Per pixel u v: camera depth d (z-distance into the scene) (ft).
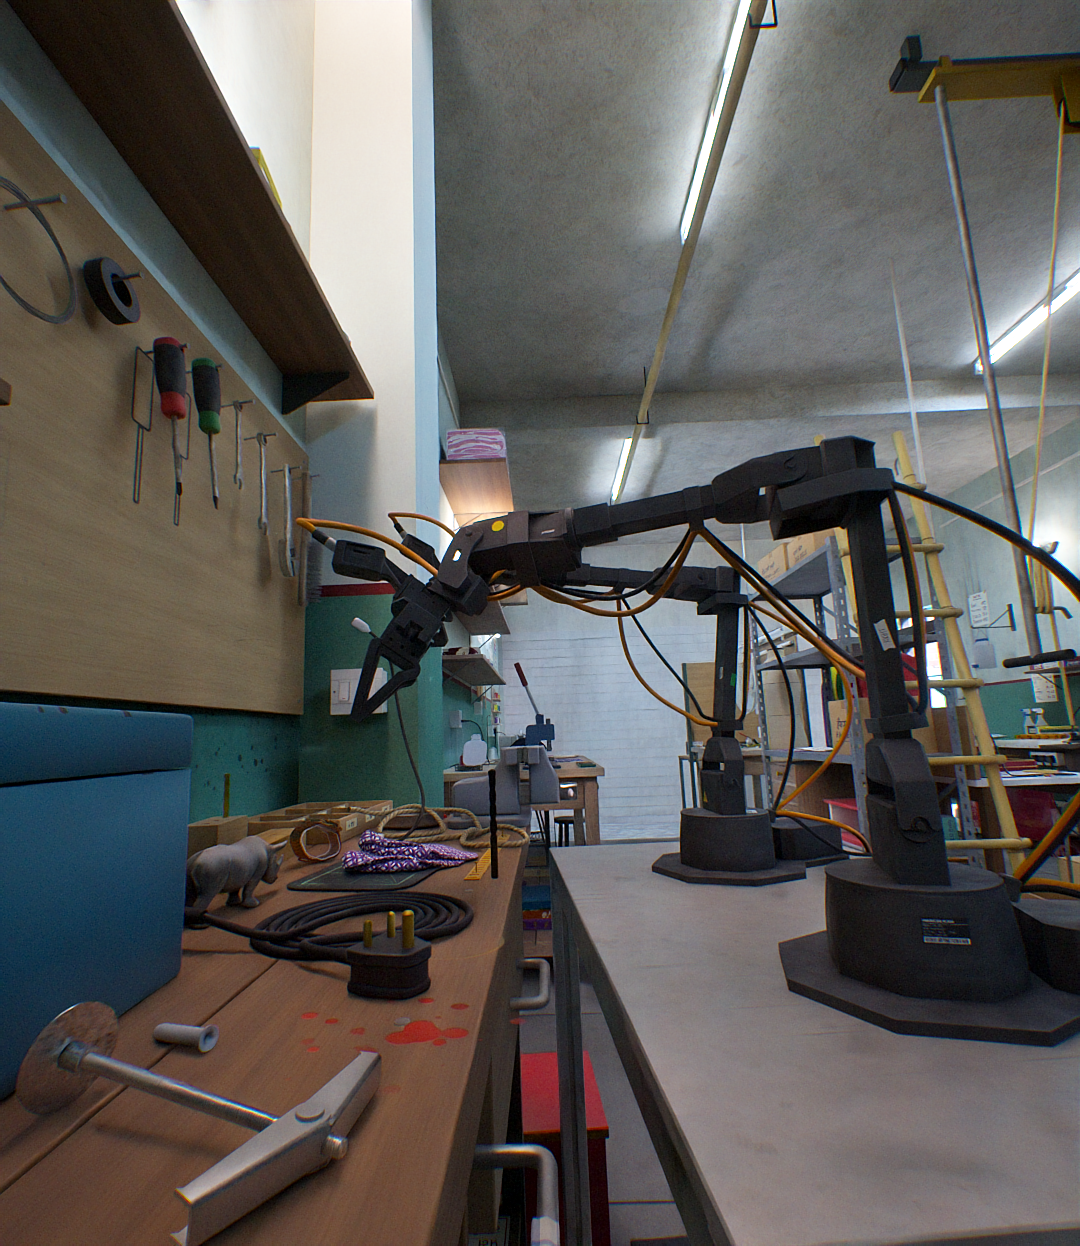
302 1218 0.619
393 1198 0.642
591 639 23.465
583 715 23.018
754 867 2.787
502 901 1.780
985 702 18.648
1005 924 1.476
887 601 1.712
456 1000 1.120
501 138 7.503
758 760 13.831
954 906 1.457
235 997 1.171
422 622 1.822
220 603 2.992
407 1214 0.619
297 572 3.953
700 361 12.205
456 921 1.567
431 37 5.952
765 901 2.395
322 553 4.194
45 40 2.058
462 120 7.267
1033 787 9.266
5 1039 0.849
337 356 3.801
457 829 3.210
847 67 6.837
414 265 4.557
